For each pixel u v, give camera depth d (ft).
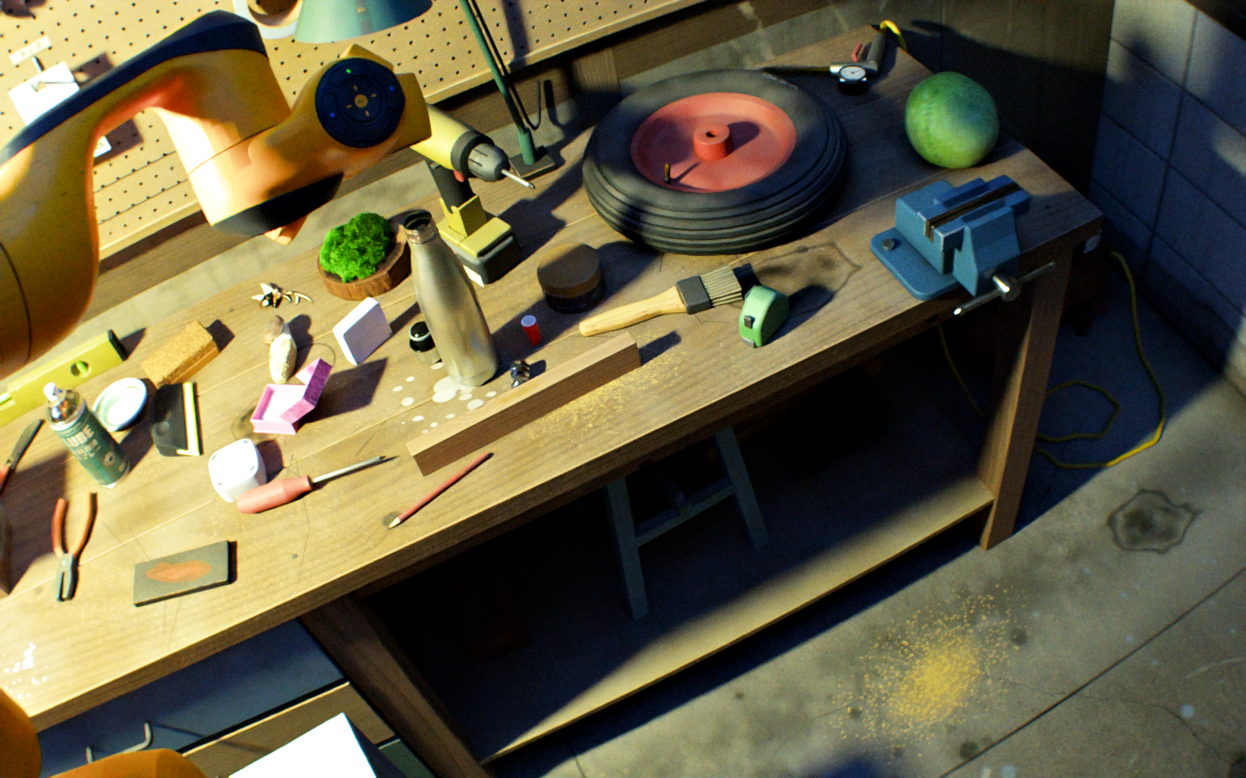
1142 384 7.155
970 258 4.023
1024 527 6.608
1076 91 6.884
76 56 3.841
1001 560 6.488
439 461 4.105
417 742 5.099
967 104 4.548
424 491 4.078
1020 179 4.694
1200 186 6.460
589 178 4.796
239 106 2.398
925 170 4.826
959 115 4.538
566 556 6.325
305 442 4.342
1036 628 6.138
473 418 4.080
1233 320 6.683
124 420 4.576
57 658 3.804
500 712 5.724
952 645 6.180
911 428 6.514
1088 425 7.019
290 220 2.543
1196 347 7.226
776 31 5.511
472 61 4.757
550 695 5.750
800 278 4.491
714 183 4.725
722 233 4.461
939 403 6.673
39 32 3.684
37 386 4.720
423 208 5.217
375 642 4.373
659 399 4.188
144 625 3.856
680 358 4.307
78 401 4.067
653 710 6.247
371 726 4.788
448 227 4.749
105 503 4.305
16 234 1.817
